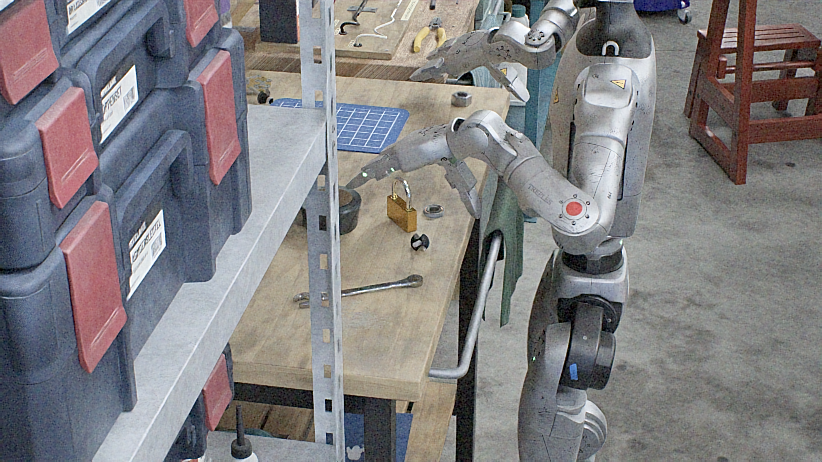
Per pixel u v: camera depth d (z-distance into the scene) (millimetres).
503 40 2192
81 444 899
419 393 1648
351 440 2538
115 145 975
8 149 777
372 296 1807
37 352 829
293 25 2485
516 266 2238
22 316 814
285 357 1683
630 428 3002
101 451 954
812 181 4047
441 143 1839
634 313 3411
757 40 4214
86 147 864
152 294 1070
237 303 1171
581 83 1833
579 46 1926
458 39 2297
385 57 2473
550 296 2251
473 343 1803
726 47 4164
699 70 4317
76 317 870
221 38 1154
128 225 1003
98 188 897
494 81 2693
